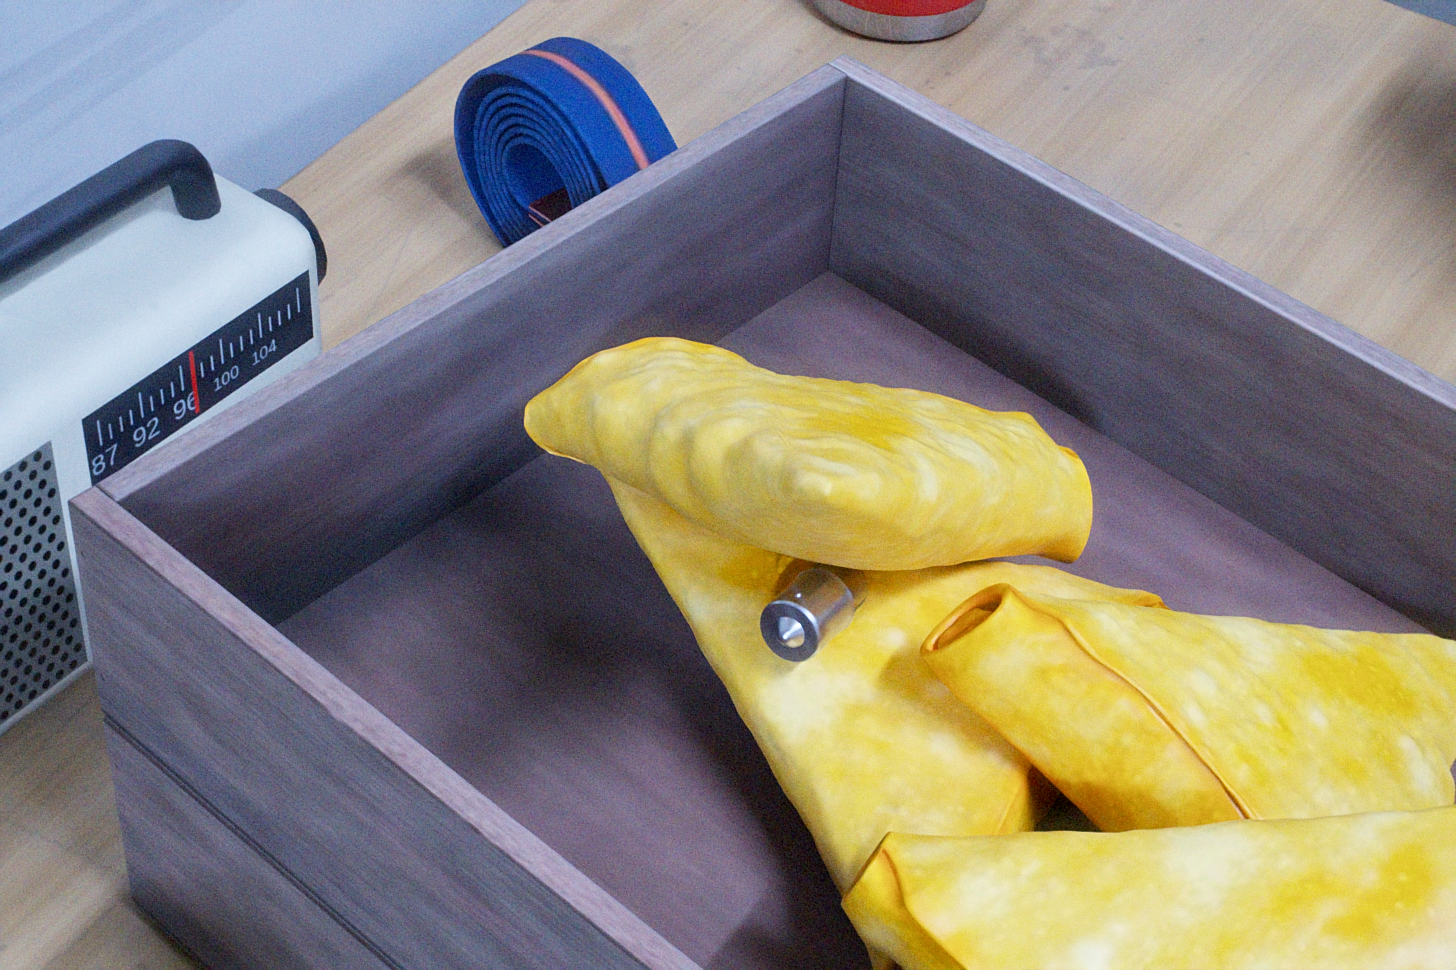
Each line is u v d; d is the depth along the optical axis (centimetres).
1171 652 56.2
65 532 67.3
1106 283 67.6
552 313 65.7
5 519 65.1
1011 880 51.3
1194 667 56.0
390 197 89.4
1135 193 92.0
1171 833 52.1
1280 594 66.2
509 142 84.2
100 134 82.9
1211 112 96.0
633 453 58.2
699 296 70.5
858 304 74.0
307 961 59.6
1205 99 96.6
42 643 68.6
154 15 82.8
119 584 56.7
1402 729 59.1
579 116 81.3
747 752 61.2
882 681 58.3
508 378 65.6
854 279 74.5
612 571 65.4
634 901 57.8
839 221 73.7
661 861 58.7
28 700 69.2
